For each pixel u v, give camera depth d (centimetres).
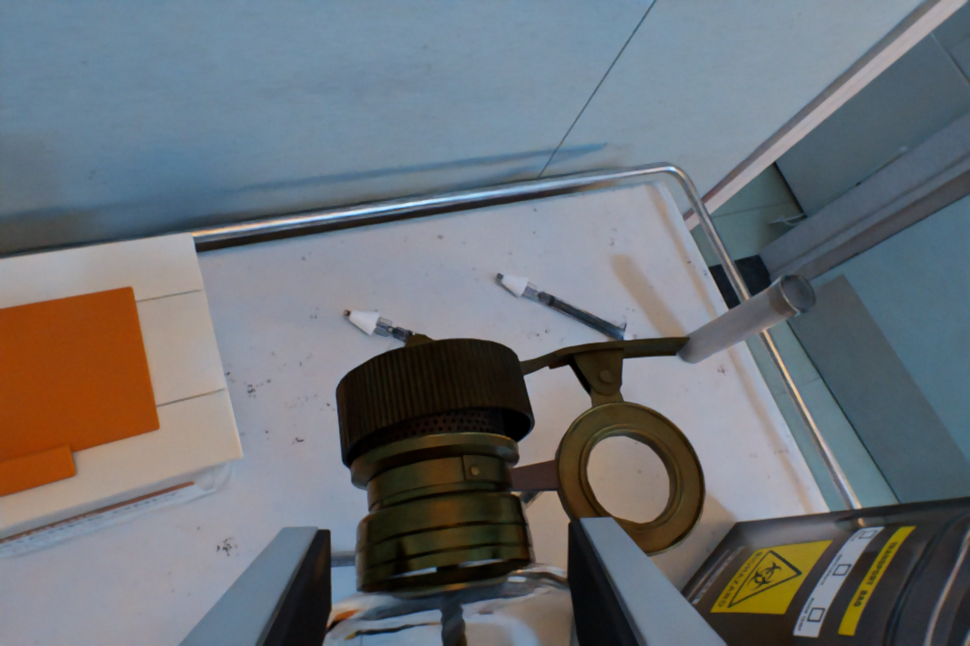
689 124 56.3
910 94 172.0
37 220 36.5
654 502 44.5
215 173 38.4
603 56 41.6
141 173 36.0
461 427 11.1
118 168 34.9
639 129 53.6
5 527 20.4
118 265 24.9
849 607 26.9
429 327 44.1
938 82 165.2
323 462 38.1
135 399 22.9
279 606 7.2
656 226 55.6
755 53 48.6
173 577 33.2
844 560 30.1
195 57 29.7
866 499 171.9
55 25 25.6
